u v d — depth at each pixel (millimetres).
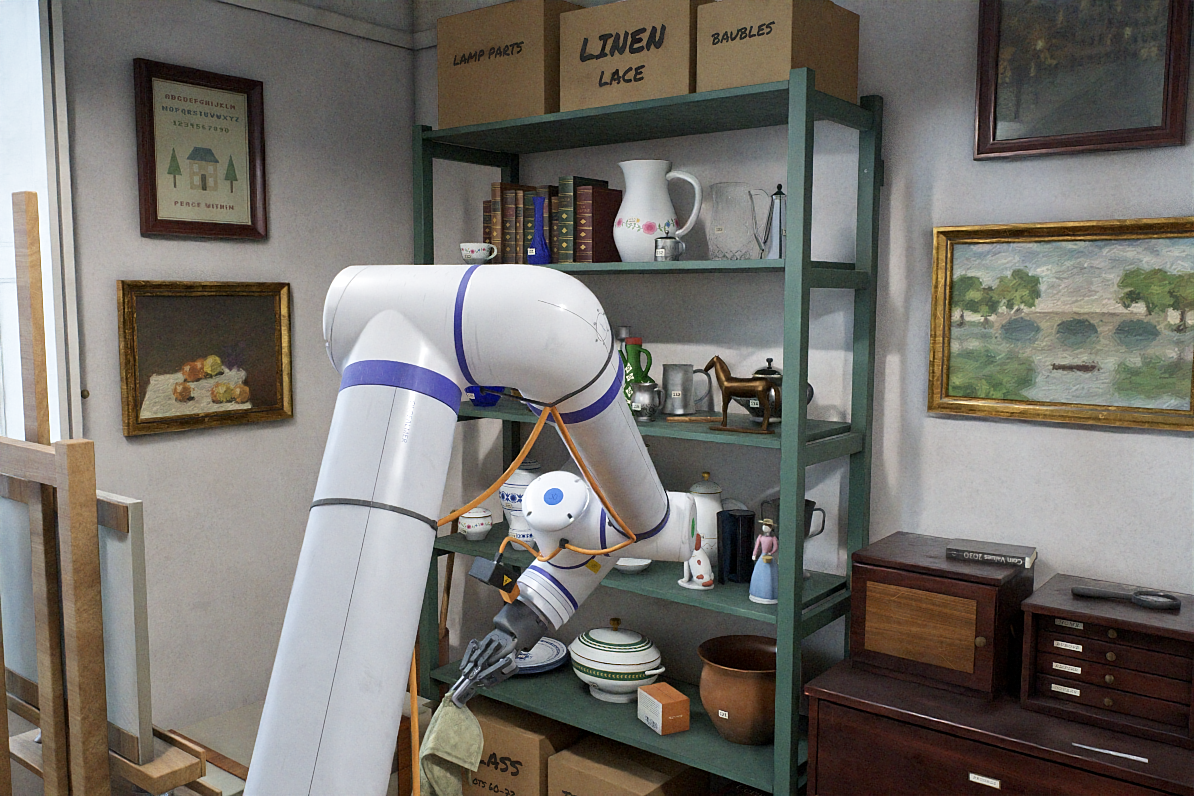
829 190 2458
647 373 2557
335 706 832
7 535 1746
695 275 2713
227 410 2835
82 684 1486
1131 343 2063
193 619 2822
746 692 2350
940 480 2346
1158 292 2025
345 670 843
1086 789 1782
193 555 2810
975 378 2262
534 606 1538
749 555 2409
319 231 3068
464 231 3234
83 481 1467
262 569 2988
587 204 2634
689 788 2643
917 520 2387
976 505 2299
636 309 2842
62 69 2198
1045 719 1930
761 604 2249
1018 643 2129
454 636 3414
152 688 2740
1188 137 1987
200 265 2769
